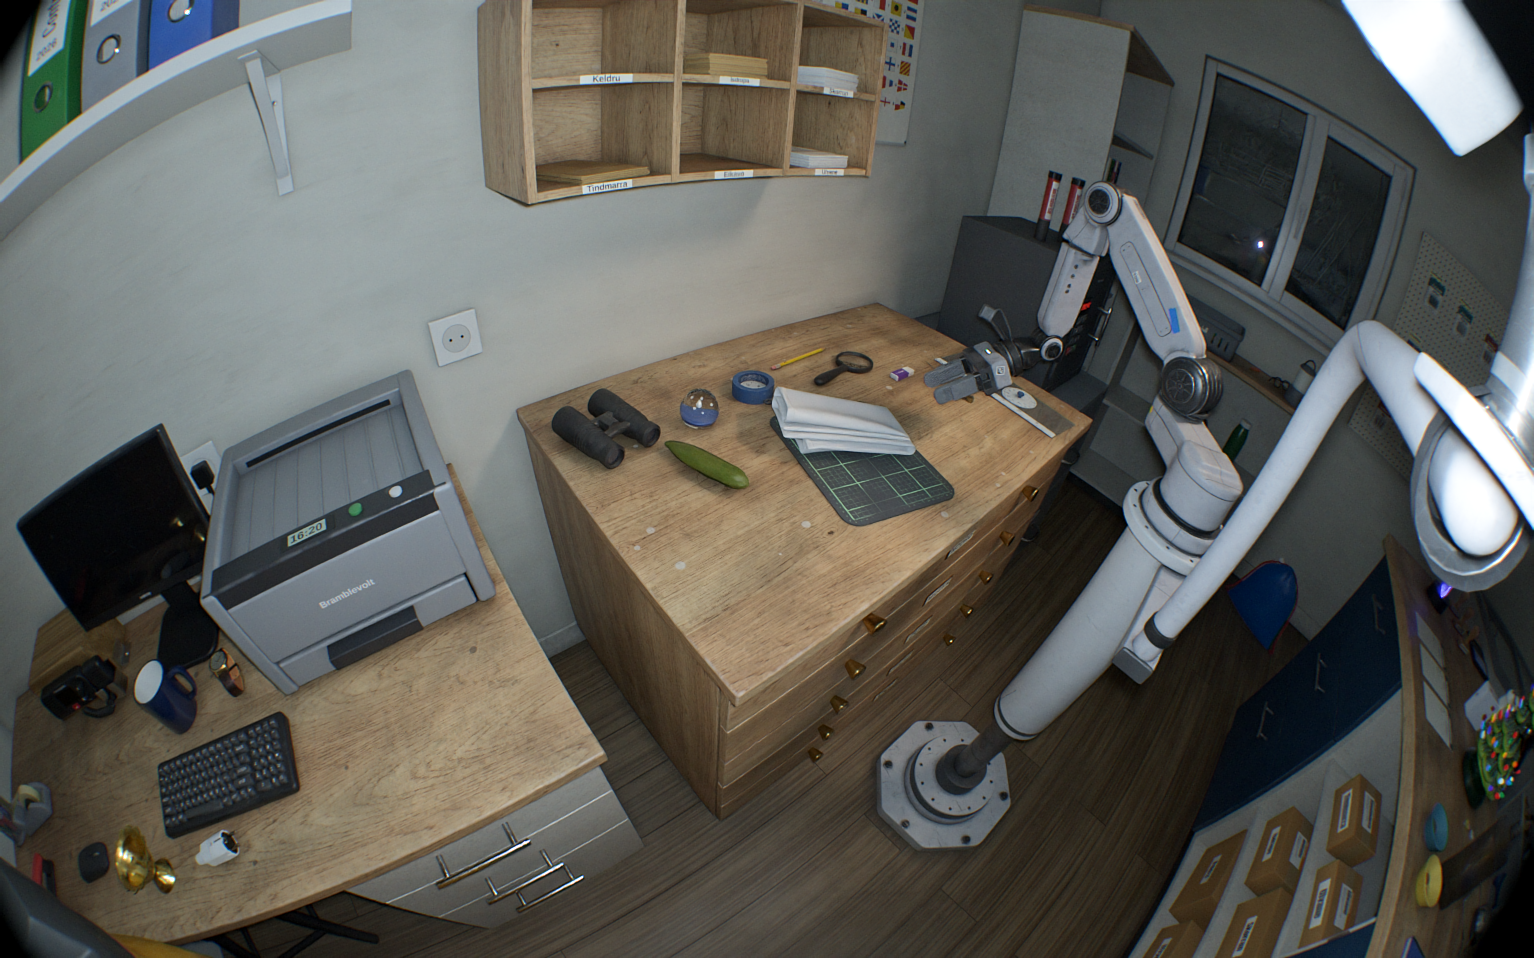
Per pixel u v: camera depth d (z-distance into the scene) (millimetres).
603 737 1267
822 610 659
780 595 673
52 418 286
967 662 1500
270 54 268
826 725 1045
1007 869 1016
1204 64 1071
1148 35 1176
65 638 322
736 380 1008
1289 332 1296
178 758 373
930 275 1573
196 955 153
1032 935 869
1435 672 355
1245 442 1613
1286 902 436
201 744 419
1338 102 659
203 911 248
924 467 888
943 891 988
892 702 1397
